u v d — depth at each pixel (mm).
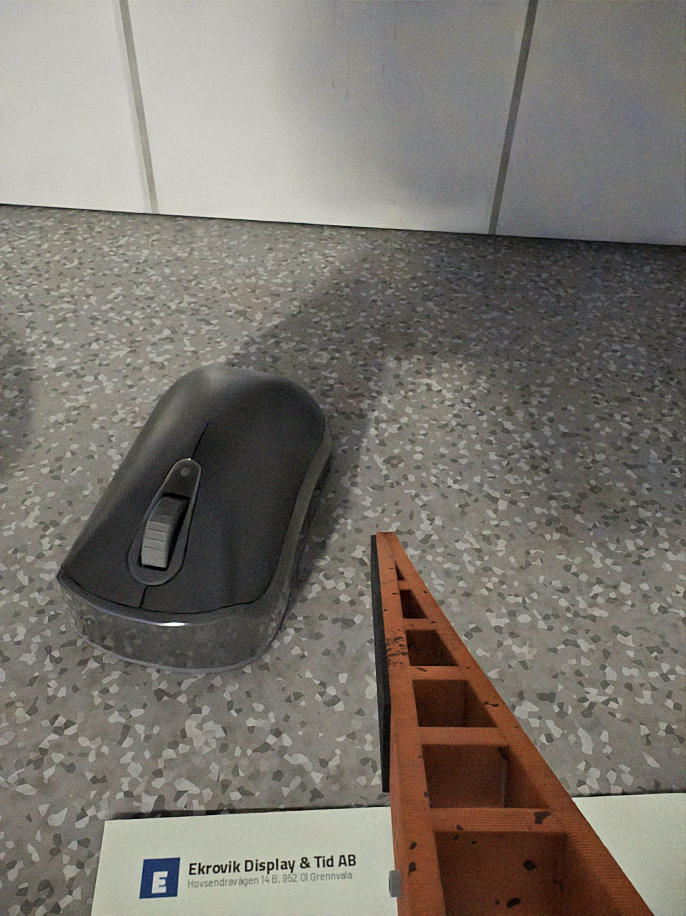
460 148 325
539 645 203
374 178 336
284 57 305
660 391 277
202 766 178
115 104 322
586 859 80
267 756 180
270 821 170
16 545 221
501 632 205
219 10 295
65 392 268
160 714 187
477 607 211
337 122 321
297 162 334
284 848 166
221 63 308
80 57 311
